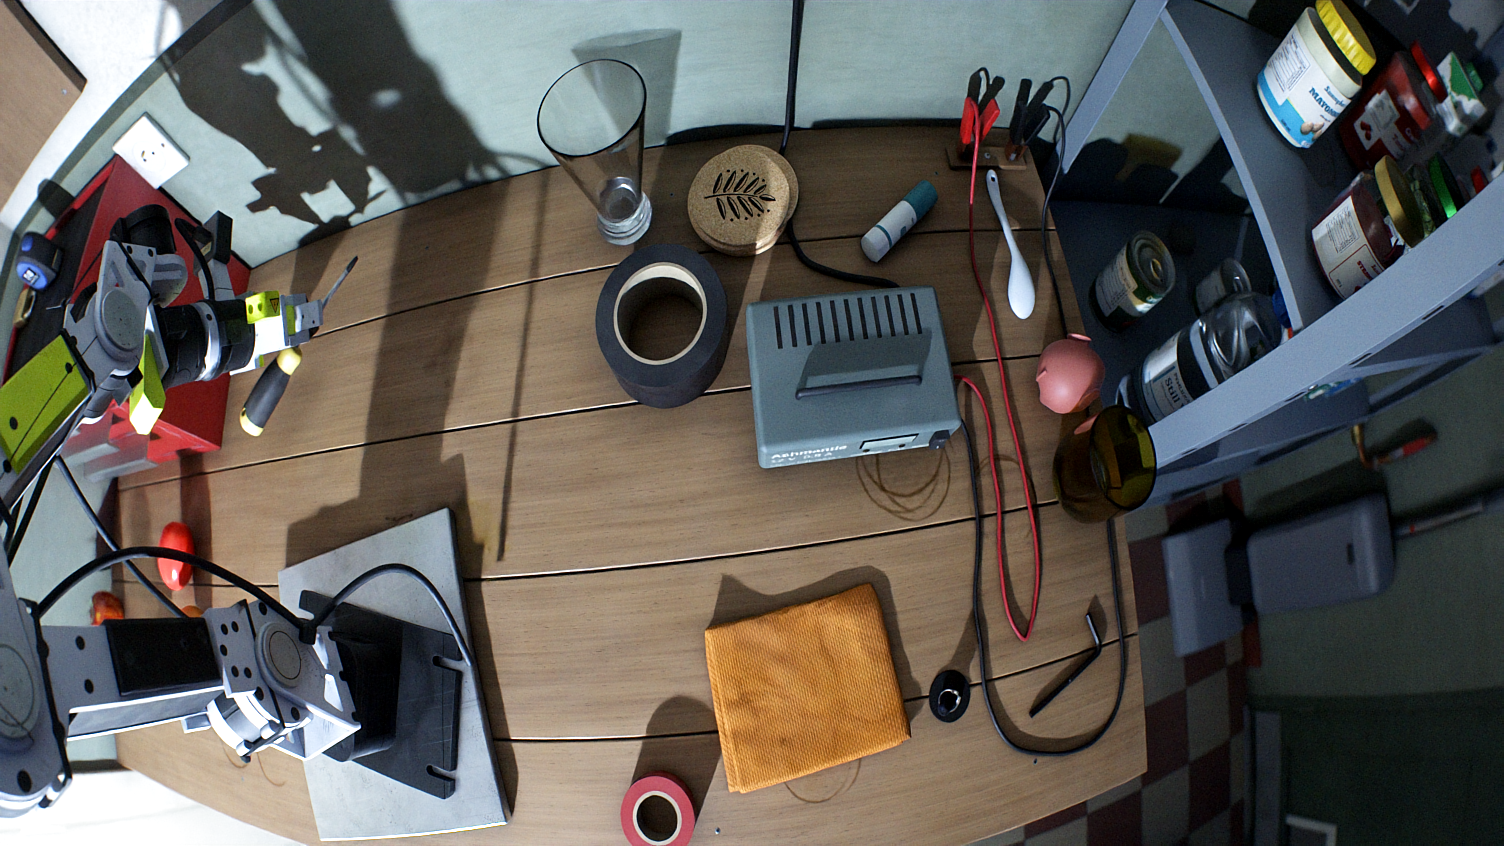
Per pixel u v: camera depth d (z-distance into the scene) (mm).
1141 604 1272
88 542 413
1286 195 302
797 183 538
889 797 415
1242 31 354
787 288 520
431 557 452
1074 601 447
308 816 400
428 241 545
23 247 216
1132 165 619
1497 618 318
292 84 361
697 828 412
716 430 490
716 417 492
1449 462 495
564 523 473
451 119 469
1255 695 1140
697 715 435
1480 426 399
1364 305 207
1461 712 383
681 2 411
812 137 563
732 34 448
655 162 558
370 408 501
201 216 440
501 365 508
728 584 459
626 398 498
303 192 483
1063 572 454
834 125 566
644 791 403
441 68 413
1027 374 498
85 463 389
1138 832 1120
